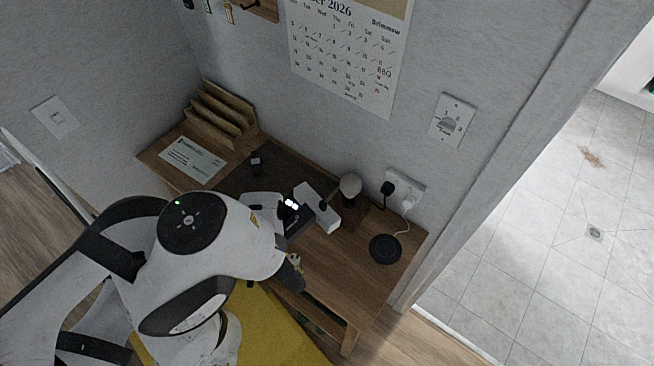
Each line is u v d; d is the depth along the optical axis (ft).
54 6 2.483
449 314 5.391
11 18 2.309
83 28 2.722
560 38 1.513
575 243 6.153
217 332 1.856
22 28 2.390
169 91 3.737
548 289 5.657
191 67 3.815
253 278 1.471
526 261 5.932
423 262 3.690
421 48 1.986
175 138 3.870
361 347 5.085
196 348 1.710
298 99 3.116
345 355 4.777
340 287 2.965
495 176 2.236
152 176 4.164
